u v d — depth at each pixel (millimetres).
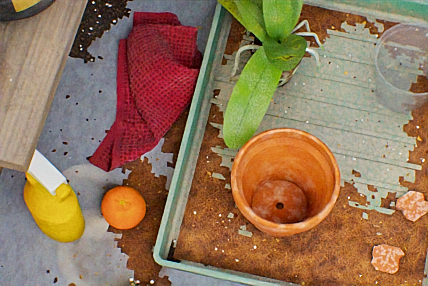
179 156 1527
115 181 1564
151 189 1558
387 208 1547
